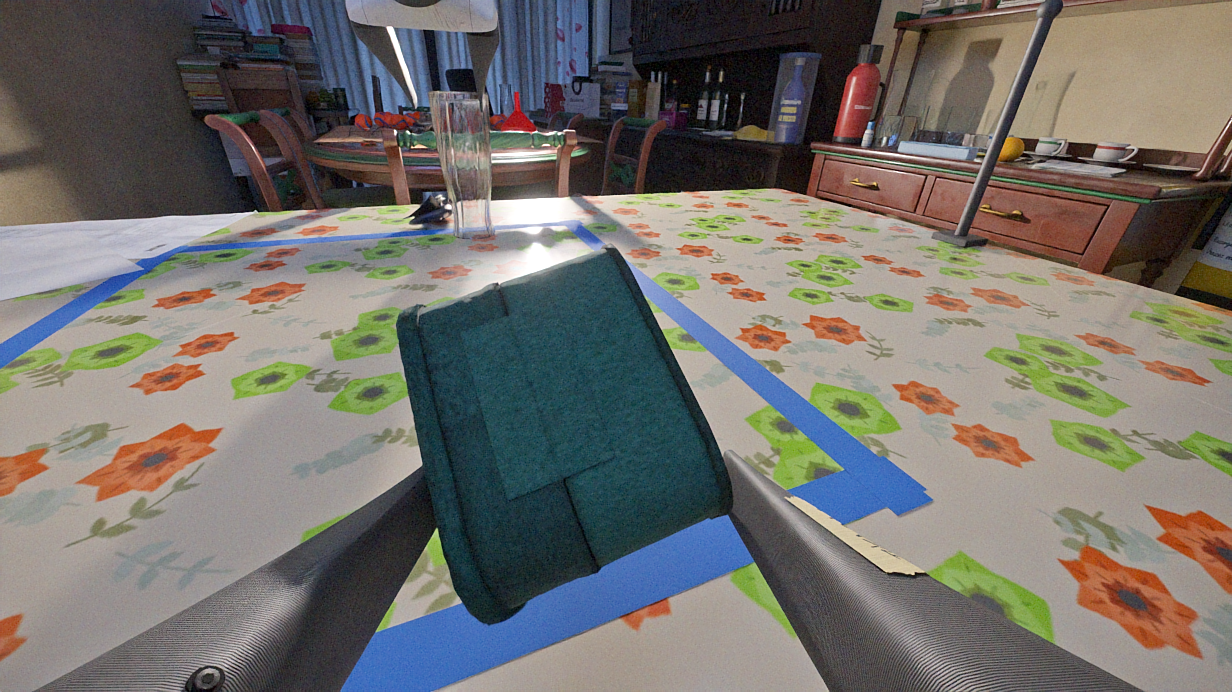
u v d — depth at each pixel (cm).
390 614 18.7
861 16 161.4
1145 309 51.5
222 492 24.0
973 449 29.0
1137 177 92.2
